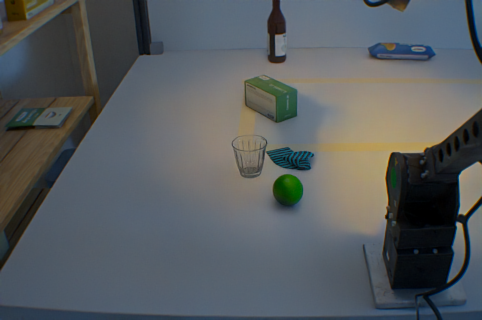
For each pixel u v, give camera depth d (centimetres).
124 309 74.7
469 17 49.2
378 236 86.8
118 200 99.8
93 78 158.0
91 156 115.6
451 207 70.1
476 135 56.2
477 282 75.3
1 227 102.8
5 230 157.1
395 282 73.2
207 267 82.2
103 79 243.4
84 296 77.2
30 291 78.2
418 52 159.5
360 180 102.3
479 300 72.0
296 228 90.0
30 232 91.7
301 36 173.6
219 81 151.4
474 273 77.1
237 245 86.7
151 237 89.5
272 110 125.8
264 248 85.7
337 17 169.5
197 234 89.8
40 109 148.7
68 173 109.5
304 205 95.8
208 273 81.0
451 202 70.1
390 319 71.8
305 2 167.7
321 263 81.8
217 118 129.7
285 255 83.9
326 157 110.7
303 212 94.0
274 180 103.7
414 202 75.1
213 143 118.4
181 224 92.4
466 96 136.2
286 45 161.5
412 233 69.8
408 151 111.4
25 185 115.1
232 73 156.7
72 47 236.2
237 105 136.0
